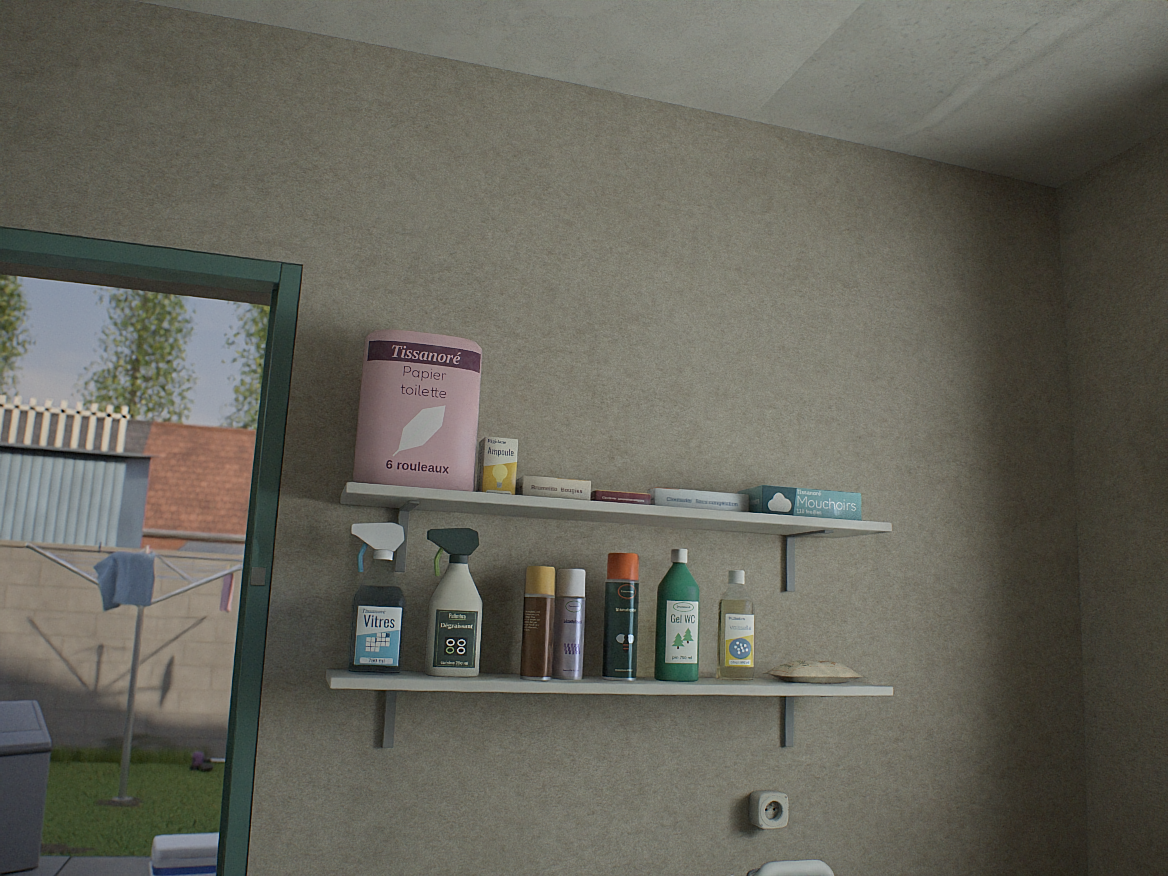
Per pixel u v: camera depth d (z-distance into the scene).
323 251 1.851
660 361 2.029
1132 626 2.105
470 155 1.978
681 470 2.002
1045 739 2.166
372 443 1.670
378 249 1.885
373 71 1.944
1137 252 2.187
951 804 2.063
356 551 1.776
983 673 2.143
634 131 2.105
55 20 1.767
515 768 1.796
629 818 1.845
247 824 1.642
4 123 1.709
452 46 1.955
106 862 4.980
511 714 1.811
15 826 4.663
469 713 1.788
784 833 1.936
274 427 1.770
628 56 1.969
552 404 1.940
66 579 8.182
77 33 1.776
